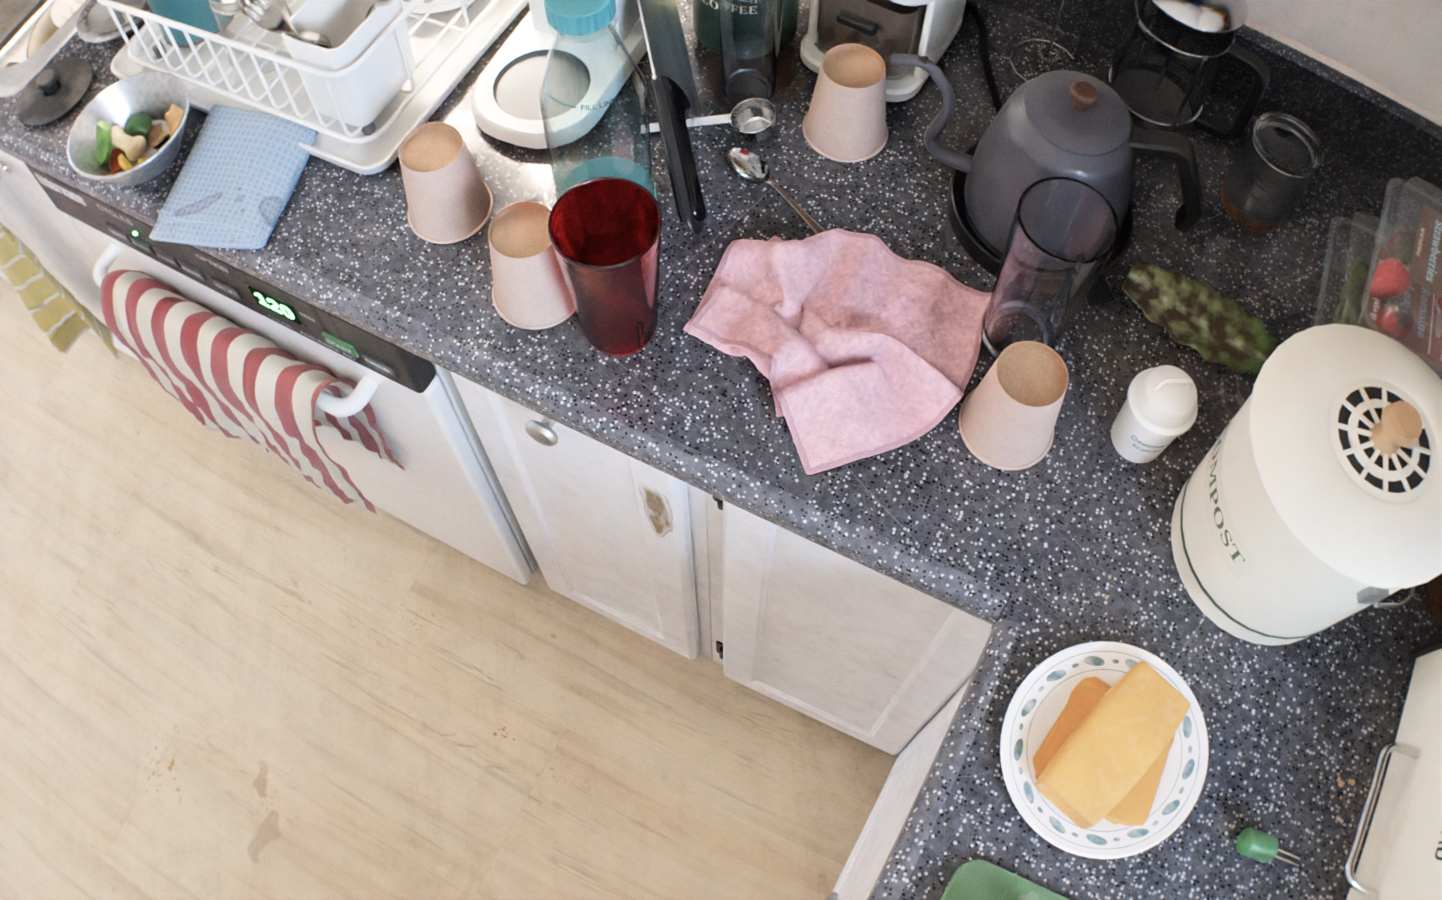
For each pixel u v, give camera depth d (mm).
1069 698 795
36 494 1848
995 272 954
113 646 1732
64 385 1945
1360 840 700
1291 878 742
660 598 1375
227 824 1614
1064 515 868
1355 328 718
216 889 1568
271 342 1189
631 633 1762
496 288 916
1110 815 755
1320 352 696
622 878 1600
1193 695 790
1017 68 1067
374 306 945
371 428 1277
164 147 964
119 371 1957
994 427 850
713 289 950
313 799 1638
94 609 1759
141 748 1660
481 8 1093
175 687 1706
